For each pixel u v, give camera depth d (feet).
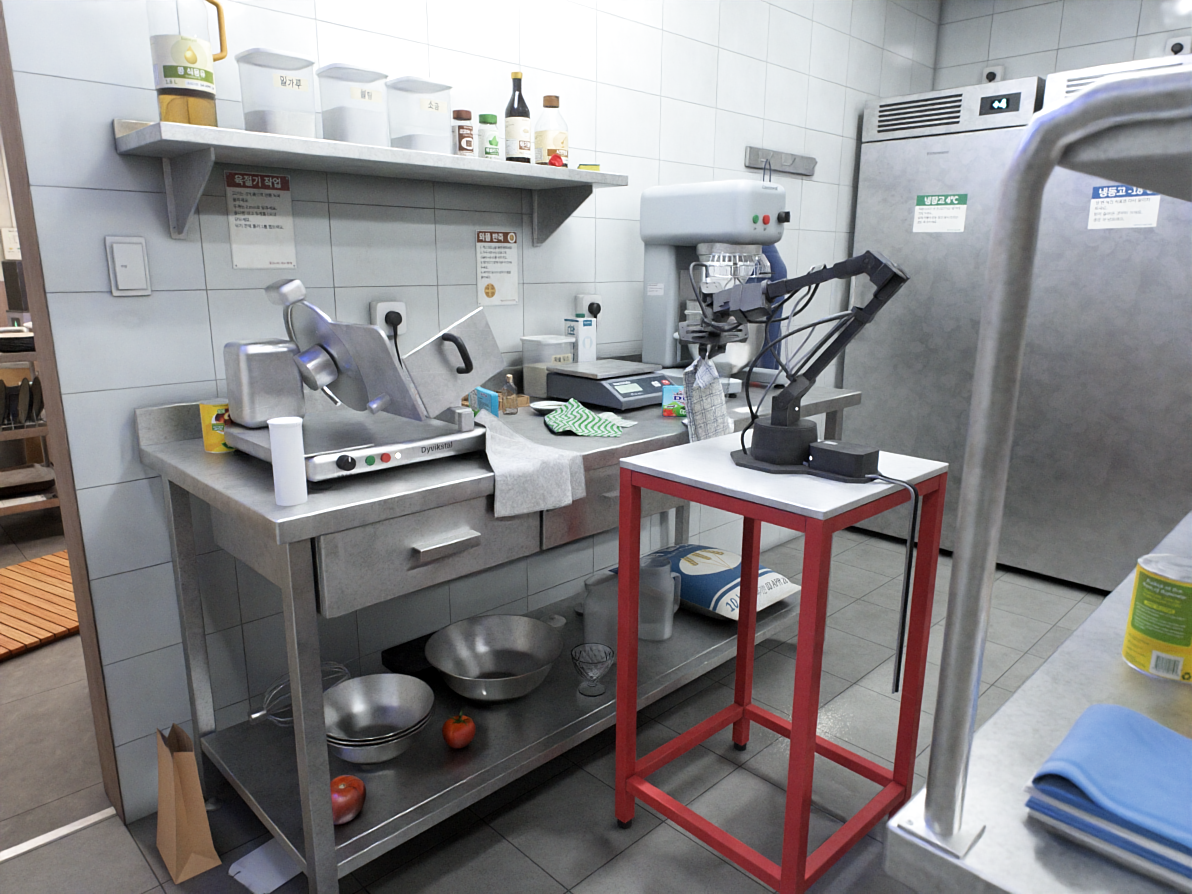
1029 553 10.640
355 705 6.000
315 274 6.290
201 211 5.635
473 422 5.105
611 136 8.235
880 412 11.835
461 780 5.490
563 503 5.200
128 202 5.313
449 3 6.701
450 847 5.775
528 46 7.330
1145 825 1.705
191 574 5.724
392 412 5.007
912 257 11.135
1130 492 9.691
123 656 5.774
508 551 5.107
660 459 5.361
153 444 5.557
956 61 12.656
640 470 5.232
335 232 6.346
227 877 5.483
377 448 4.658
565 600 8.413
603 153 8.197
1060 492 10.251
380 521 4.408
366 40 6.257
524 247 7.691
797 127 10.510
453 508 4.743
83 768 6.647
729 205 7.382
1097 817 1.776
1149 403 9.408
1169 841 1.674
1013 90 9.924
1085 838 1.790
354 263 6.503
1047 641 8.980
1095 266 9.581
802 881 4.865
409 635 7.519
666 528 10.005
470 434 5.103
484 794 5.464
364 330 4.594
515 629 7.027
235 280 5.875
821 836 5.907
